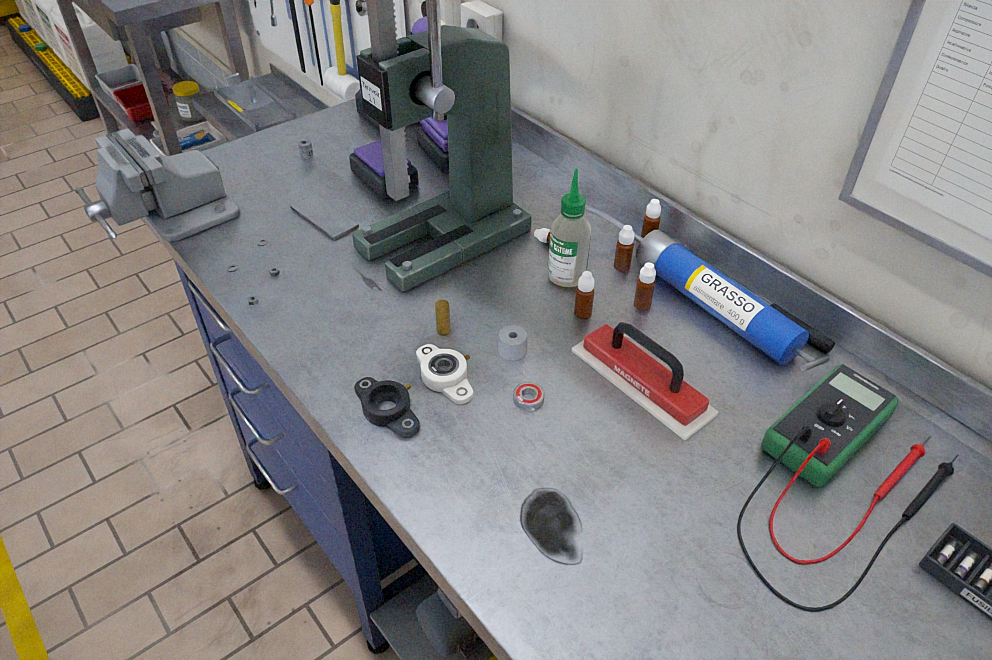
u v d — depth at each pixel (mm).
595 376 1023
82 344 2330
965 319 930
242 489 1961
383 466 917
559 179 1360
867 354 1035
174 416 2131
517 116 1413
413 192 1329
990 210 839
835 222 1013
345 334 1078
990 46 770
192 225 1234
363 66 981
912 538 852
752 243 1139
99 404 2161
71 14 2685
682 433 945
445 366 1028
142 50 2128
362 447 937
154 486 1966
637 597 801
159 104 2239
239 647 1671
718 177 1135
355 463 920
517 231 1231
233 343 1395
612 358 1007
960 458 930
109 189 1176
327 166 1387
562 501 883
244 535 1867
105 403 2164
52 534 1866
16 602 1741
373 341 1068
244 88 2196
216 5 2216
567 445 941
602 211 1292
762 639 769
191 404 2163
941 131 844
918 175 885
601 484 901
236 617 1719
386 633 1505
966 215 862
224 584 1776
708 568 825
